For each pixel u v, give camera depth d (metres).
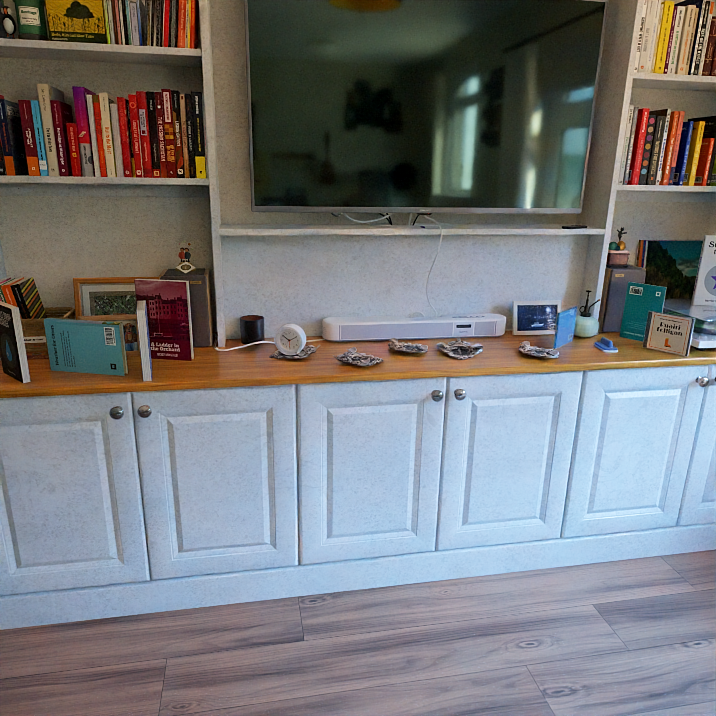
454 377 1.760
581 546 2.041
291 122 1.824
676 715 1.493
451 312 2.125
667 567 2.060
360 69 1.815
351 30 1.778
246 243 1.920
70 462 1.620
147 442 1.643
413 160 1.927
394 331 1.998
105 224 1.917
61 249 1.915
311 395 1.691
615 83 1.950
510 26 1.858
